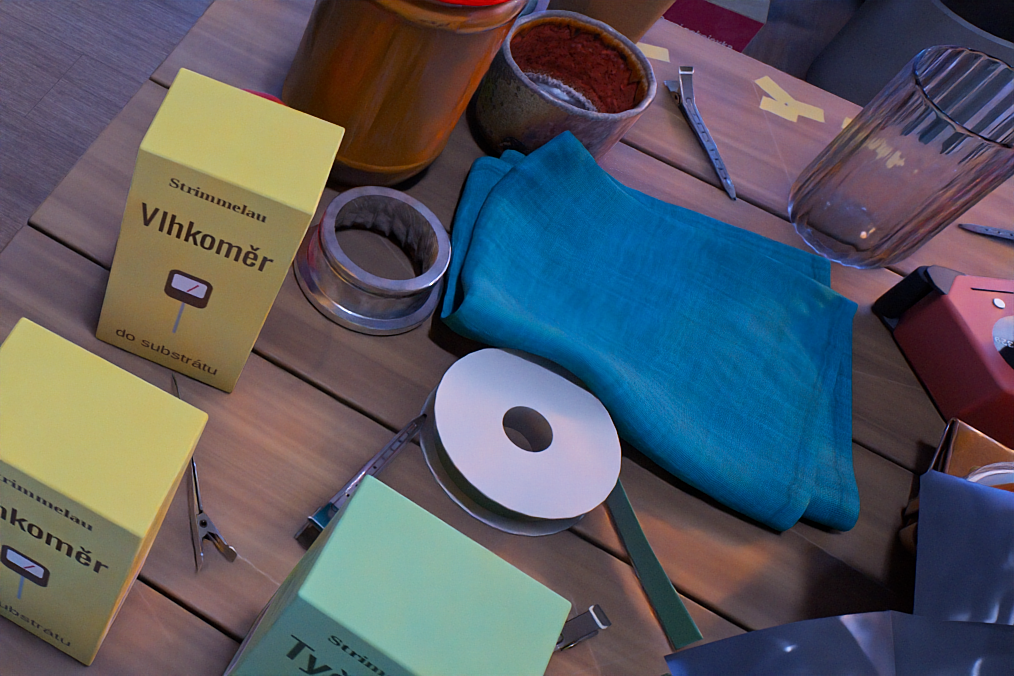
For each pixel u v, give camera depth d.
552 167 0.538
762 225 0.577
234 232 0.400
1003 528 0.381
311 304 0.515
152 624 0.420
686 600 0.450
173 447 0.319
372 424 0.482
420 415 0.484
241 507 0.452
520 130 0.552
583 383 0.482
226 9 0.627
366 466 0.464
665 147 0.602
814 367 0.516
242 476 0.460
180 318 0.453
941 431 0.513
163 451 0.318
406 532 0.312
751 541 0.469
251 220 0.391
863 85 1.616
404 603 0.300
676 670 0.292
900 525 0.482
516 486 0.449
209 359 0.468
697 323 0.522
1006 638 0.308
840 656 0.278
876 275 0.565
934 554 0.383
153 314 0.459
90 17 1.927
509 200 0.541
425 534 0.313
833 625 0.283
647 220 0.555
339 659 0.310
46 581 0.364
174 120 0.394
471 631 0.298
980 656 0.310
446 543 0.312
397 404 0.489
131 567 0.324
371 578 0.303
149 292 0.448
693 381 0.503
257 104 0.403
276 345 0.499
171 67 0.595
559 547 0.458
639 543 0.449
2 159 1.719
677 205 0.578
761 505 0.467
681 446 0.471
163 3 1.969
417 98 0.494
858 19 1.632
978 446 0.480
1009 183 0.616
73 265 0.513
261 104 0.404
